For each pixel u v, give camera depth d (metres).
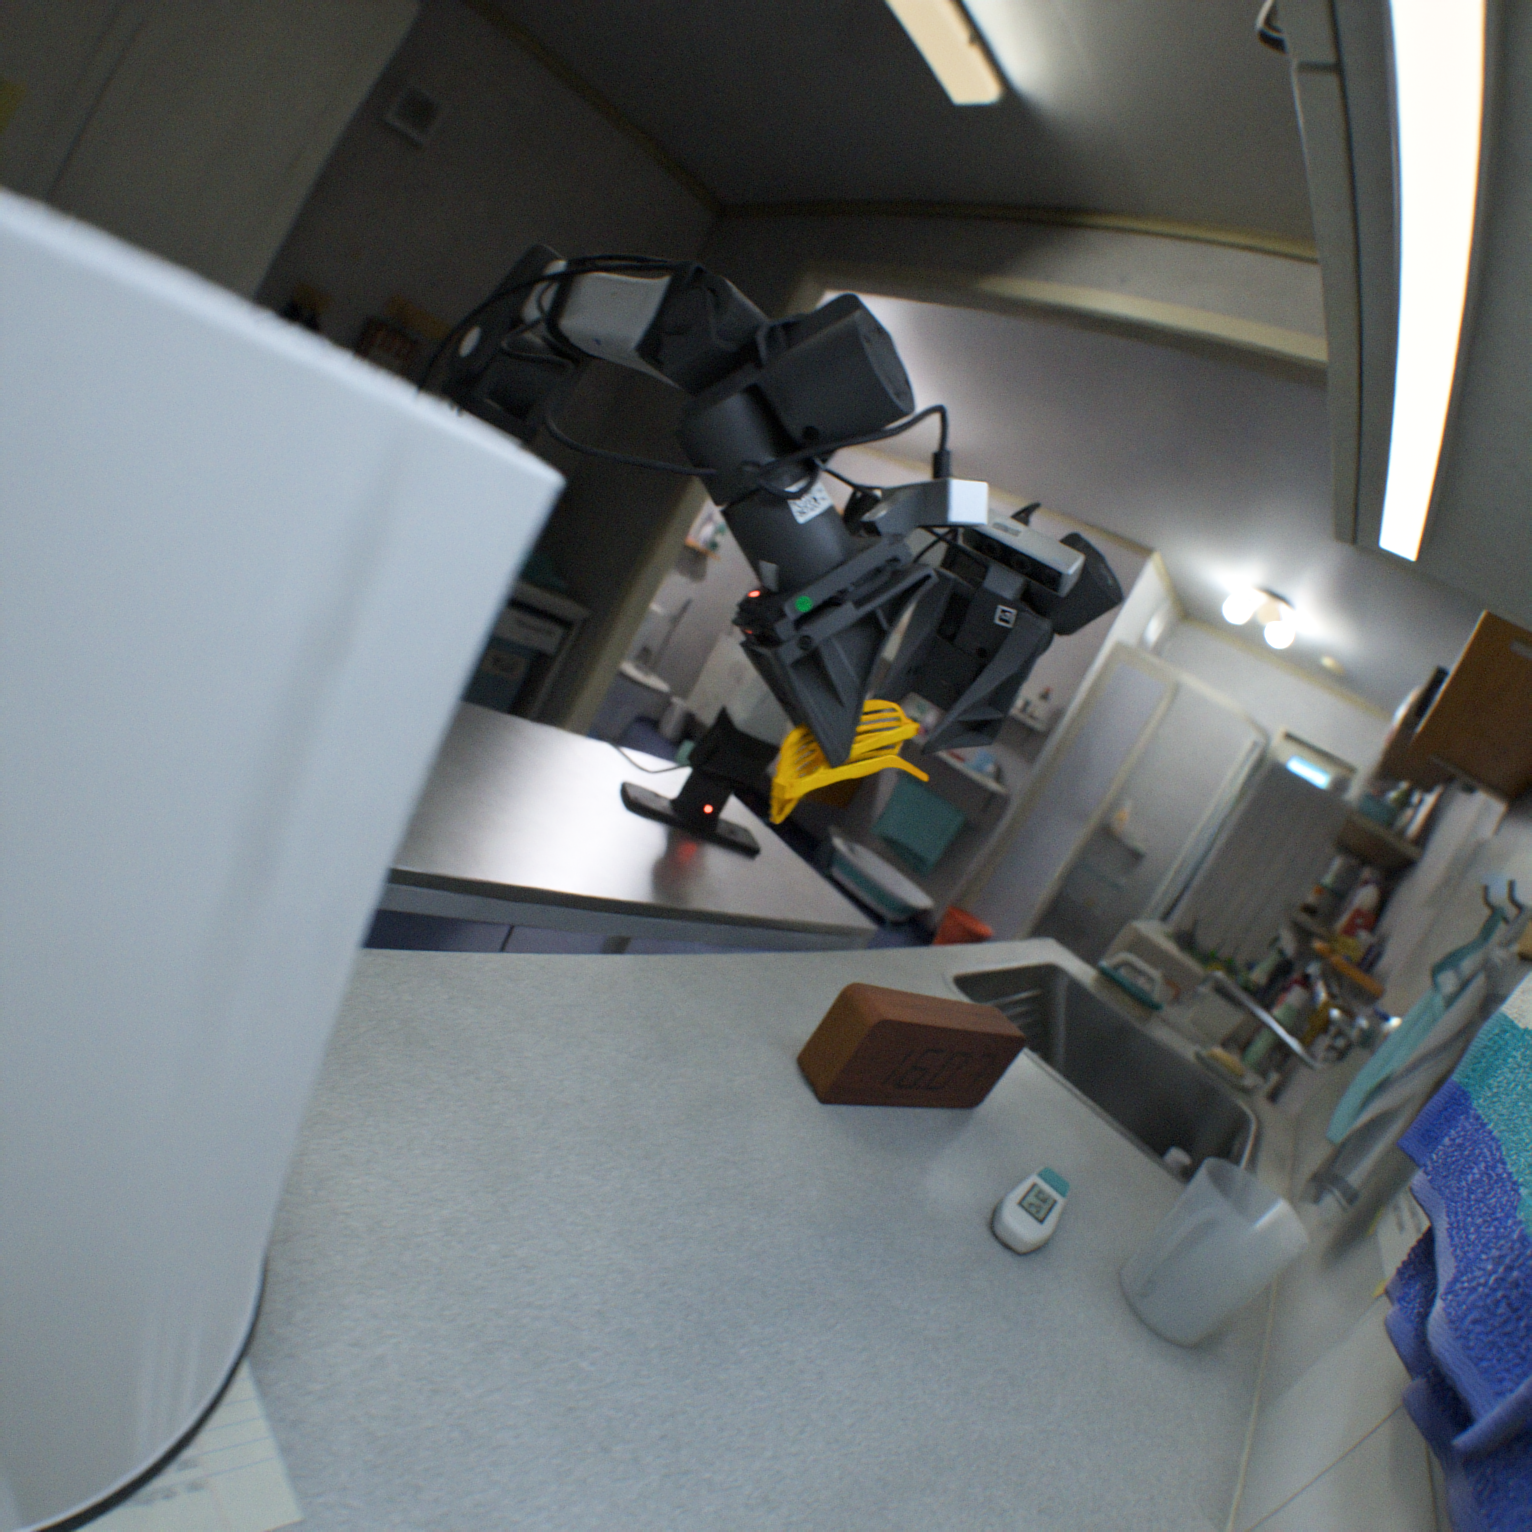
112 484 0.061
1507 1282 0.154
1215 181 1.233
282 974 0.125
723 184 2.363
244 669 0.086
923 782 4.415
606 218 2.308
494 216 2.083
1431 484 0.315
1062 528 4.130
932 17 1.132
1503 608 0.387
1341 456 0.378
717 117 1.935
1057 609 0.572
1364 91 0.164
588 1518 0.209
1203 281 1.380
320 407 0.076
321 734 0.105
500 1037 0.452
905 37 1.285
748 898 0.863
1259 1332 0.498
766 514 0.384
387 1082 0.366
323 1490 0.174
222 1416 0.177
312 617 0.092
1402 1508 0.191
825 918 0.930
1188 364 1.971
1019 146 1.473
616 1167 0.400
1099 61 1.097
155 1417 0.141
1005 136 1.462
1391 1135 0.490
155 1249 0.117
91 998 0.085
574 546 2.646
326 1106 0.328
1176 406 2.251
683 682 5.571
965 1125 0.638
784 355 0.350
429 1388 0.229
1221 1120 1.104
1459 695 0.779
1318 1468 0.273
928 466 4.758
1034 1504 0.283
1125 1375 0.400
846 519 0.844
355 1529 0.167
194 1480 0.153
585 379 2.593
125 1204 0.105
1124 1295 0.486
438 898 0.578
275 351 0.068
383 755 0.126
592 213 2.269
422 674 0.126
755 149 2.037
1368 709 3.720
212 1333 0.159
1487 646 0.626
